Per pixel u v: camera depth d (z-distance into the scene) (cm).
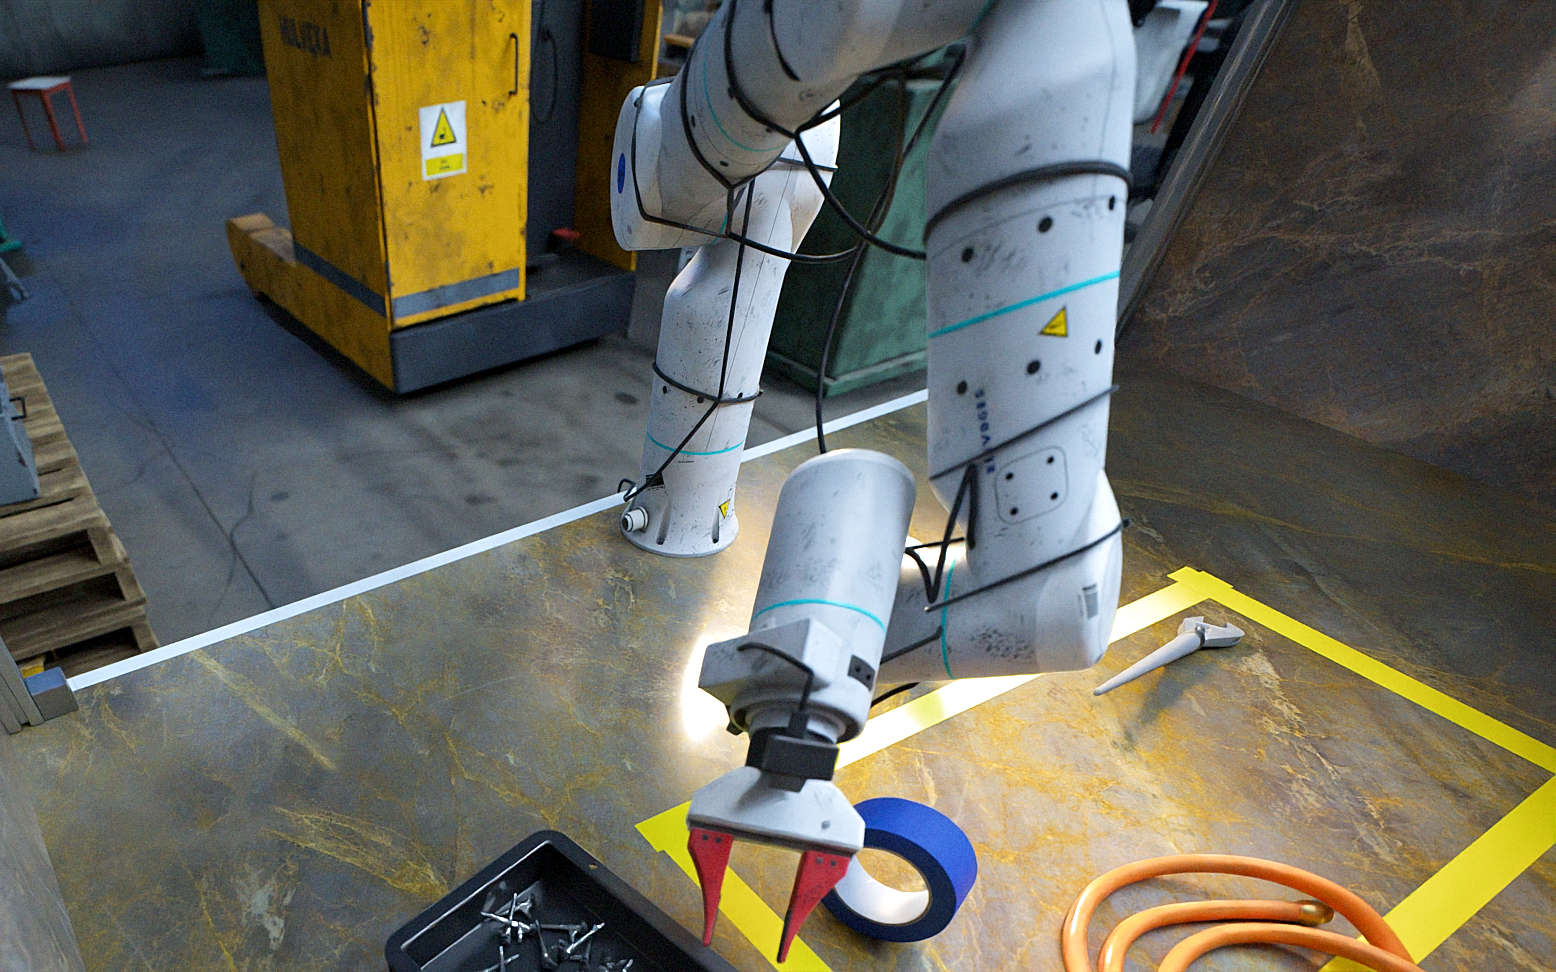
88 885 76.1
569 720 87.6
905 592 61.5
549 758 84.2
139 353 344.6
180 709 90.7
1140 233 127.4
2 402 179.3
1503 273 101.9
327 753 85.7
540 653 94.6
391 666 94.0
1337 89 107.4
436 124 245.5
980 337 50.6
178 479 277.8
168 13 744.5
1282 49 110.1
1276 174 115.1
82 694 92.8
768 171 76.4
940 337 52.8
